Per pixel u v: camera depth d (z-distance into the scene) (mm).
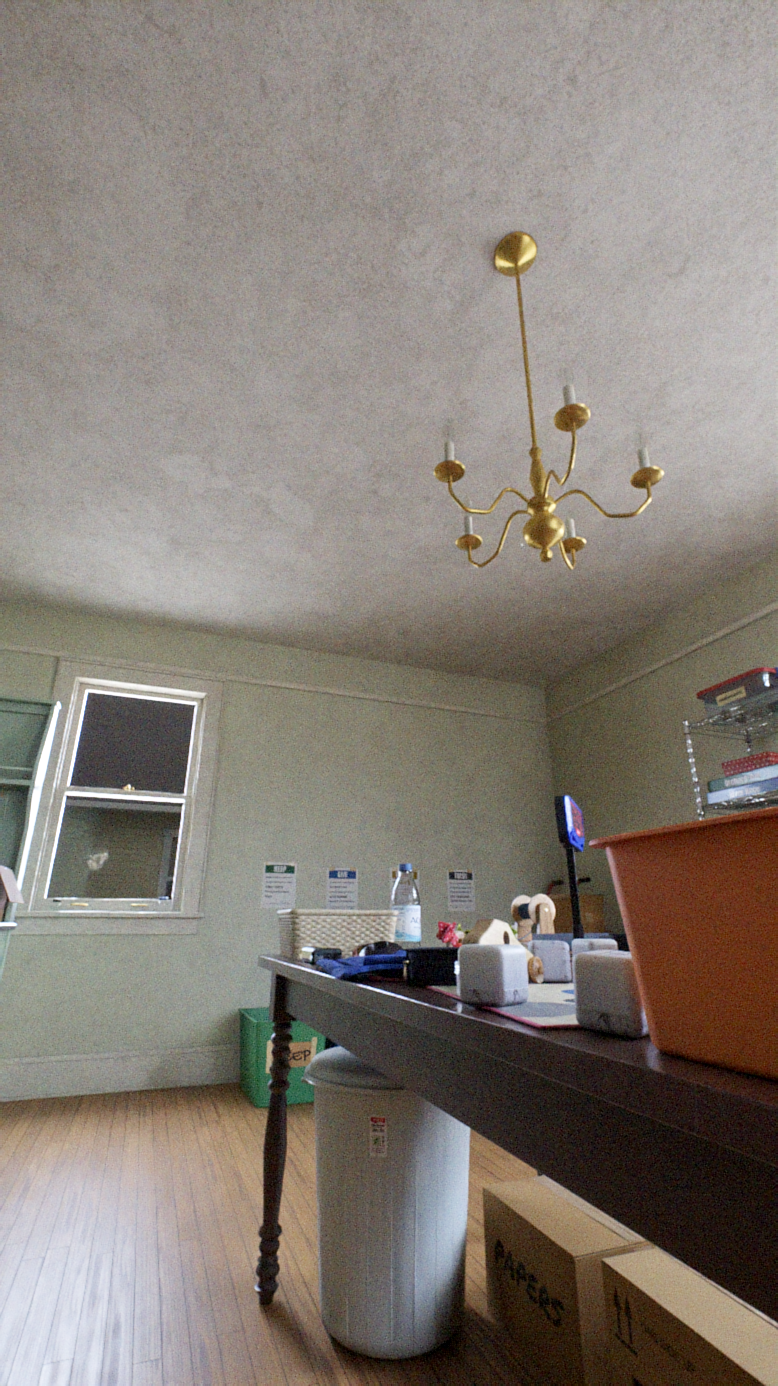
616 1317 1071
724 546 3230
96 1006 3299
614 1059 411
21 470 2706
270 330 2062
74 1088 3136
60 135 1553
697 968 400
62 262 1852
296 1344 1287
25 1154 2332
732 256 1828
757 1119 313
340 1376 1196
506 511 2962
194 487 2808
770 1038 352
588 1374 1110
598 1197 492
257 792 3996
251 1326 1343
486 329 2056
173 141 1564
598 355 2148
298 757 4177
